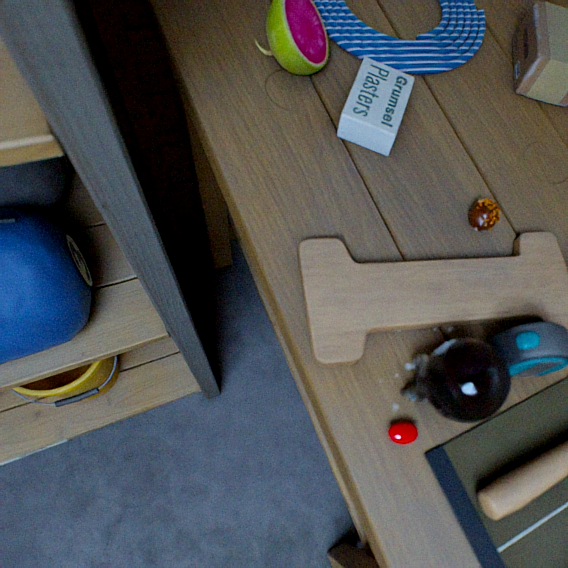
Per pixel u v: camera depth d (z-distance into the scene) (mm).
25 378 637
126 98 812
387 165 465
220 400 1227
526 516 365
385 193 452
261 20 499
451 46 536
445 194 468
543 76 517
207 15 485
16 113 308
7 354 579
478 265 425
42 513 1054
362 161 460
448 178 476
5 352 576
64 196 742
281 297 389
